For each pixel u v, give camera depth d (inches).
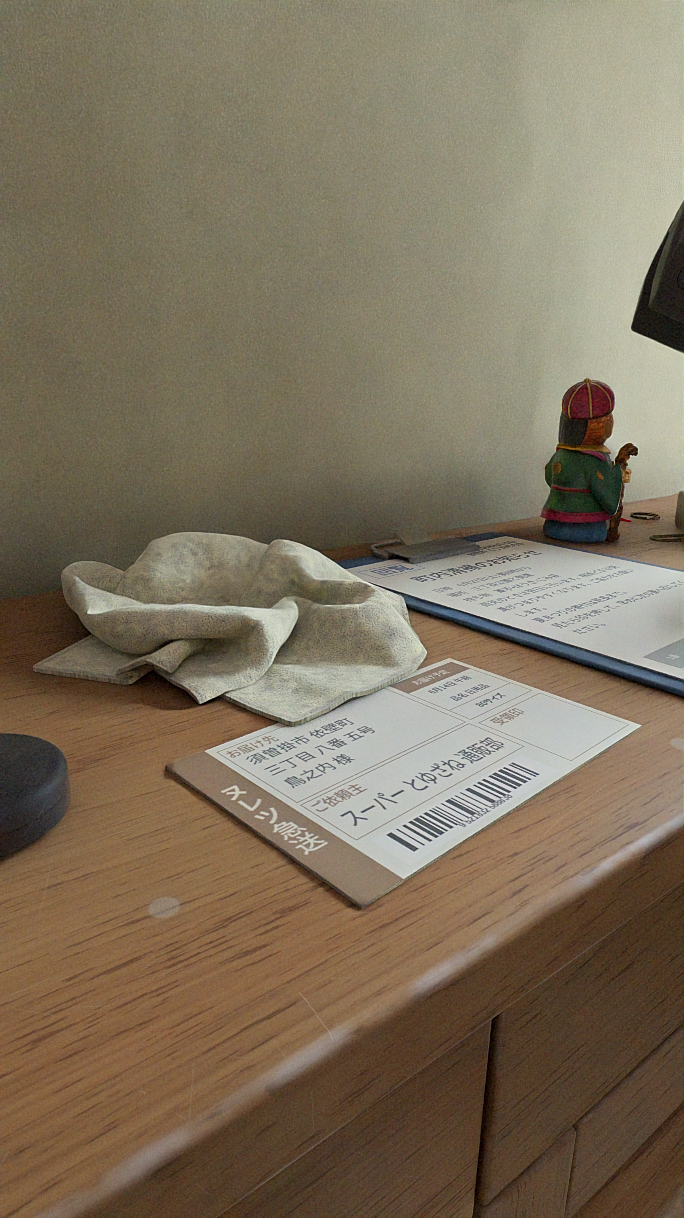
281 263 21.84
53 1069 6.39
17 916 8.16
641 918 10.99
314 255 22.42
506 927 8.15
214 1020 6.90
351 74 21.71
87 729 12.38
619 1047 11.68
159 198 19.31
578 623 17.49
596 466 25.65
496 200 26.21
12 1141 5.79
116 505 20.62
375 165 22.93
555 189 27.81
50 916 8.17
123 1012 6.97
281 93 20.59
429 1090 8.59
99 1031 6.77
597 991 10.69
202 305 20.71
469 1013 7.95
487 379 28.09
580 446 26.01
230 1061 6.49
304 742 11.97
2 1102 6.10
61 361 18.84
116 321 19.42
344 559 23.80
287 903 8.43
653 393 34.88
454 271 25.85
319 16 20.71
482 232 26.18
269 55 20.13
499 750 11.82
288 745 11.87
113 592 17.82
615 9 27.42
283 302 22.18
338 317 23.46
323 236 22.45
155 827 9.78
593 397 25.17
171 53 18.64
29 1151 5.72
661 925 11.50
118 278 19.18
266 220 21.23
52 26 16.98
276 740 12.02
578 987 10.28
